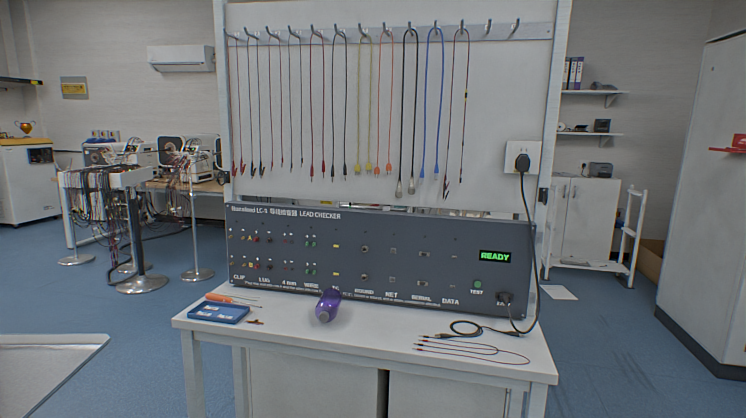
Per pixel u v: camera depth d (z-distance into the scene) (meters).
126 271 3.675
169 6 4.946
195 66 4.864
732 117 2.347
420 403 1.382
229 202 1.265
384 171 1.186
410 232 1.147
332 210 1.187
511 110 1.074
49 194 5.379
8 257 4.043
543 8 1.009
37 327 2.729
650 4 3.847
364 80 1.145
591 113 4.149
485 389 1.317
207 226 5.352
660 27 3.867
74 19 5.280
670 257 2.912
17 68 5.554
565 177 3.969
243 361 1.420
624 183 4.213
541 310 3.135
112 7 5.121
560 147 4.280
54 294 3.234
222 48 1.208
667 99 3.974
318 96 1.184
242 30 1.195
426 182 1.164
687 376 2.342
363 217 1.169
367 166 1.184
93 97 5.458
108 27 5.192
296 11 1.148
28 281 3.475
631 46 3.951
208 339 1.120
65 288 3.350
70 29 5.324
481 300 1.141
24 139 5.066
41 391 0.841
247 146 1.268
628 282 3.595
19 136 5.638
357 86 1.153
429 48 1.089
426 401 1.375
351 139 1.188
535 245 1.120
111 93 5.382
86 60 5.365
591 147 4.213
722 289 2.332
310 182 1.245
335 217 1.189
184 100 5.161
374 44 1.119
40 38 5.456
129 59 5.218
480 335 1.052
